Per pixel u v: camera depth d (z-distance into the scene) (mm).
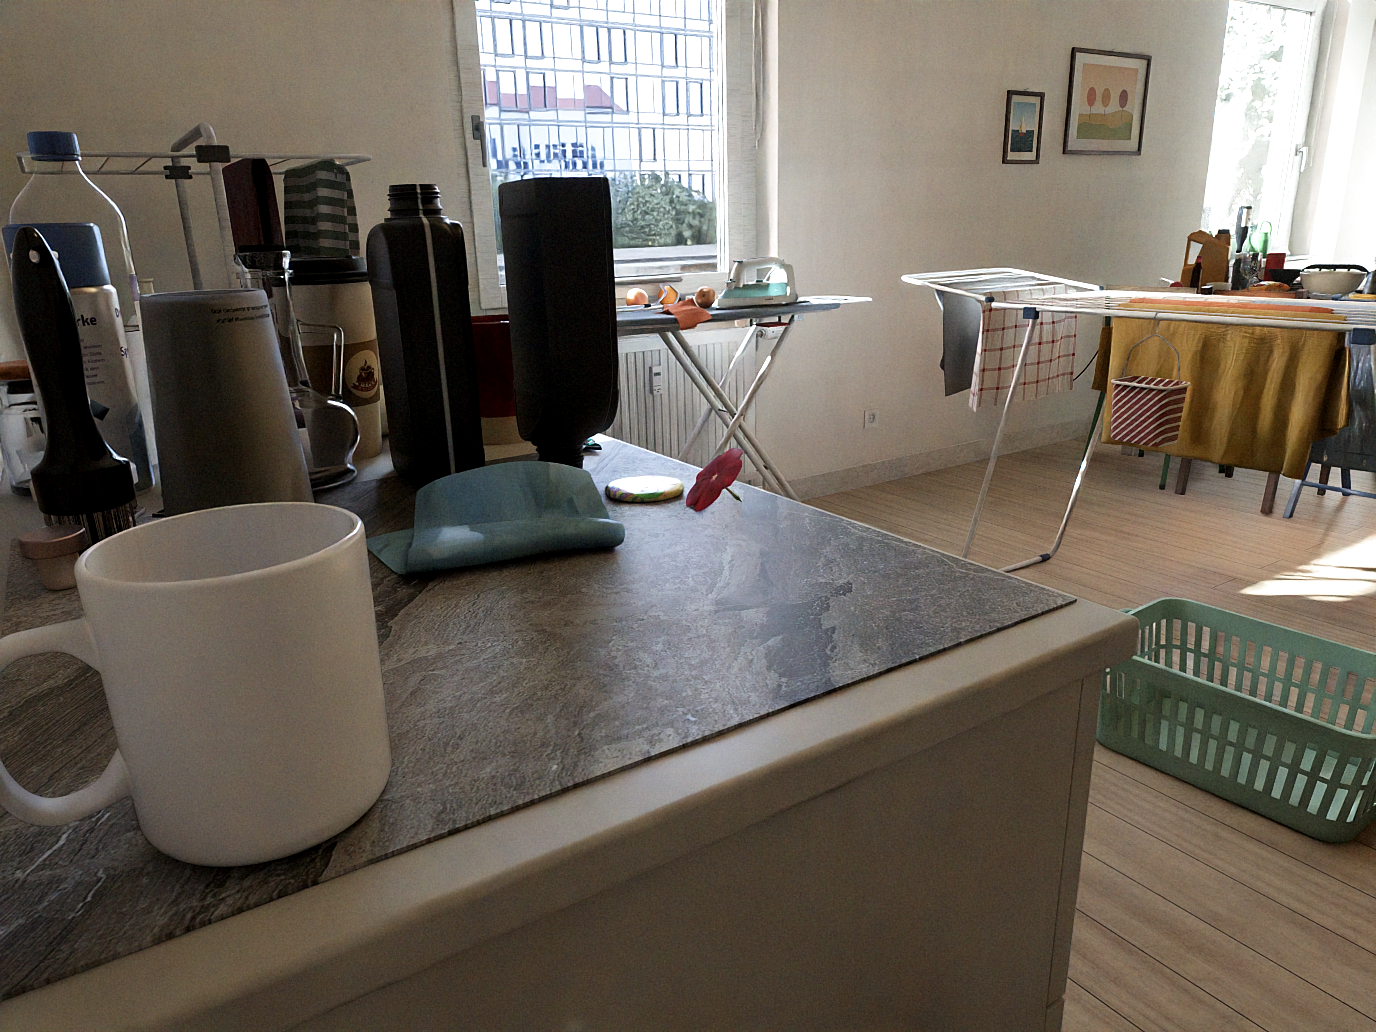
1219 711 2202
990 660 415
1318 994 1423
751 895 360
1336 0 5446
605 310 664
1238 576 3039
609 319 667
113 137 2422
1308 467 3572
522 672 413
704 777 334
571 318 654
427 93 2811
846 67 3614
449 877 287
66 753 359
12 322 1978
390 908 274
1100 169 4570
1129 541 3391
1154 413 2266
